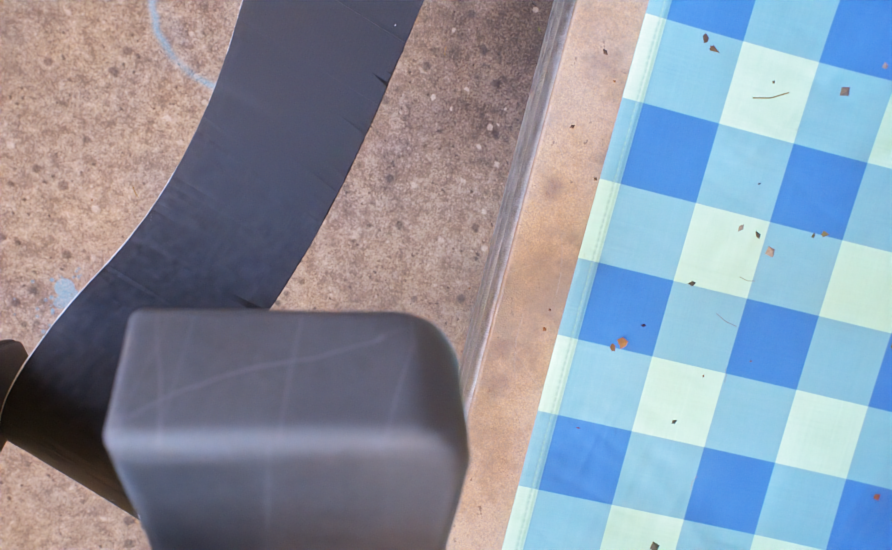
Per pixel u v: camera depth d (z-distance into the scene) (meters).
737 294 0.305
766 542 0.320
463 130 1.024
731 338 0.307
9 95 0.952
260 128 0.141
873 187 0.306
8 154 0.960
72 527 1.029
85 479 0.138
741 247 0.302
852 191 0.305
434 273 1.044
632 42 0.287
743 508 0.317
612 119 0.290
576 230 0.294
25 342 0.991
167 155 0.982
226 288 0.143
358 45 0.128
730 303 0.305
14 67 0.948
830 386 0.315
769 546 0.321
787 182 0.301
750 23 0.291
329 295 1.031
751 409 0.312
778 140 0.299
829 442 0.318
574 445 0.305
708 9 0.289
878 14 0.297
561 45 0.285
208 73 0.976
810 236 0.305
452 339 1.060
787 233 0.304
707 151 0.296
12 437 0.140
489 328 0.295
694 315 0.304
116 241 0.988
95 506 1.029
